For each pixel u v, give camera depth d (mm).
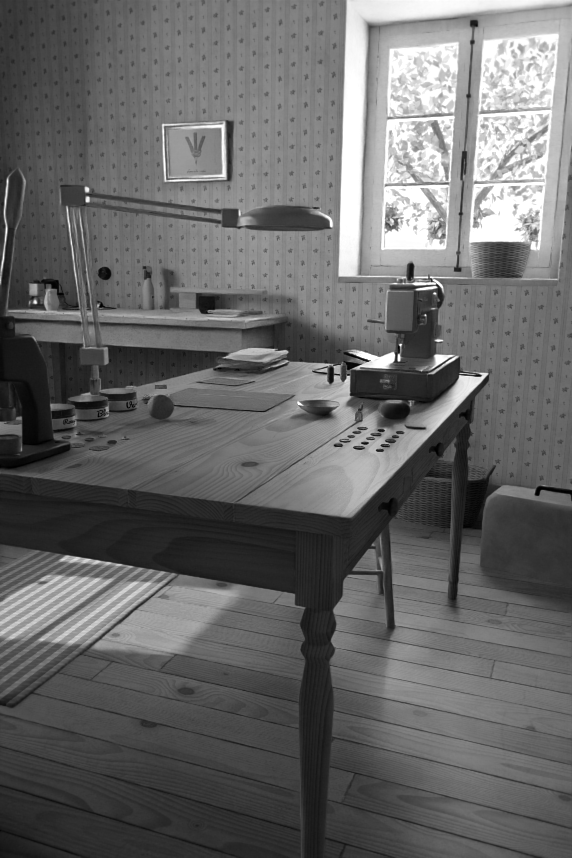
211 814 1546
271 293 3833
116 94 3922
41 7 3976
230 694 1978
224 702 1941
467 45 3645
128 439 1432
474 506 3254
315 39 3519
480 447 3612
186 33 3730
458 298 3515
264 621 2389
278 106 3639
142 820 1528
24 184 1226
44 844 1465
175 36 3752
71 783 1633
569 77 3540
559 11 3505
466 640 2288
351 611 2468
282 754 1739
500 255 3515
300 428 1556
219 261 3899
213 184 3830
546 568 2729
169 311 3844
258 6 3582
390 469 1245
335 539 1057
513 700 1974
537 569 2747
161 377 4152
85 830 1500
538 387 3467
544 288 3377
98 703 1930
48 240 4236
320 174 3630
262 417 1666
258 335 3576
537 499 2755
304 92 3583
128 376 4225
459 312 3526
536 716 1905
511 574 2794
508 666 2142
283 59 3588
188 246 3944
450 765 1713
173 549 1152
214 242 3889
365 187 3962
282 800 1590
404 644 2257
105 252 4124
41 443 1319
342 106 3534
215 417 1658
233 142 3751
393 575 2764
